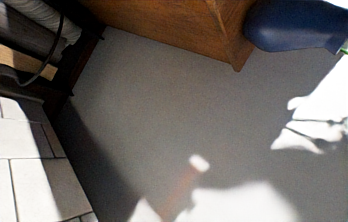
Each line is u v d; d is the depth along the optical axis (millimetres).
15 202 356
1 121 551
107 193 598
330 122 325
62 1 784
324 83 345
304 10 249
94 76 864
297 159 336
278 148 358
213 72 491
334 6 242
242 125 410
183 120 505
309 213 309
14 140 503
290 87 375
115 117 683
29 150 498
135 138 593
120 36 827
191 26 366
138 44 728
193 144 467
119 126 656
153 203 487
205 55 487
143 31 609
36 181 417
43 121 682
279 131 365
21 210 342
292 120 357
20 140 516
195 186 434
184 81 540
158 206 476
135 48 732
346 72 332
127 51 760
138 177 541
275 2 265
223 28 280
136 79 673
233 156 403
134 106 638
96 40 939
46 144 562
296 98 364
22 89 820
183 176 459
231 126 423
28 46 699
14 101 706
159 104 573
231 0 258
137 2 404
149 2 370
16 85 808
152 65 643
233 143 410
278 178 345
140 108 618
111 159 632
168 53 613
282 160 349
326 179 308
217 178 410
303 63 373
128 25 646
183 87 536
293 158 340
